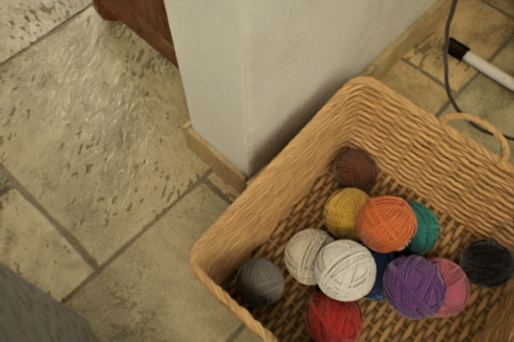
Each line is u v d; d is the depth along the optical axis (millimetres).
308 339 816
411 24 1025
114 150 981
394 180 942
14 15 1130
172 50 921
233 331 831
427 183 889
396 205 765
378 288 783
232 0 536
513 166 754
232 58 623
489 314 835
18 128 1003
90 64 1073
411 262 733
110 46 1095
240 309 662
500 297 848
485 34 1105
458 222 903
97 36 1106
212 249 744
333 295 742
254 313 834
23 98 1035
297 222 905
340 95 813
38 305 604
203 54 677
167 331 831
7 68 1067
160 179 953
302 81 778
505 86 1030
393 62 1050
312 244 800
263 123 765
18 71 1064
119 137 994
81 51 1088
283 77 715
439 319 831
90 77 1058
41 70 1066
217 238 723
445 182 862
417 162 879
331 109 813
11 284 549
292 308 838
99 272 877
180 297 855
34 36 1105
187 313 843
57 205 931
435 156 840
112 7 996
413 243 822
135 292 859
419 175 892
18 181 954
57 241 900
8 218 920
